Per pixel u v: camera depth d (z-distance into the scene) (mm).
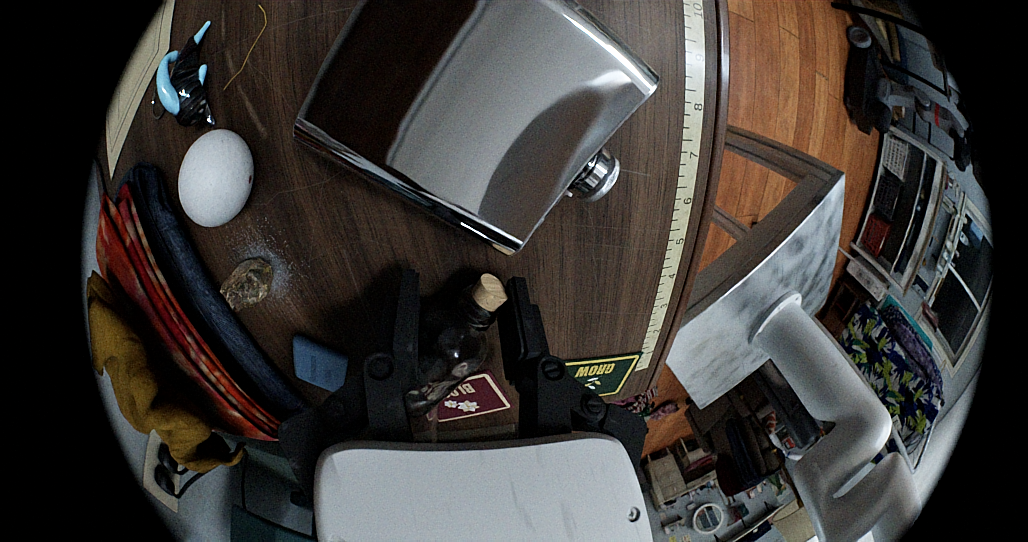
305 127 68
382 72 67
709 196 141
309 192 100
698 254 164
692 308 309
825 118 883
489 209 99
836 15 471
